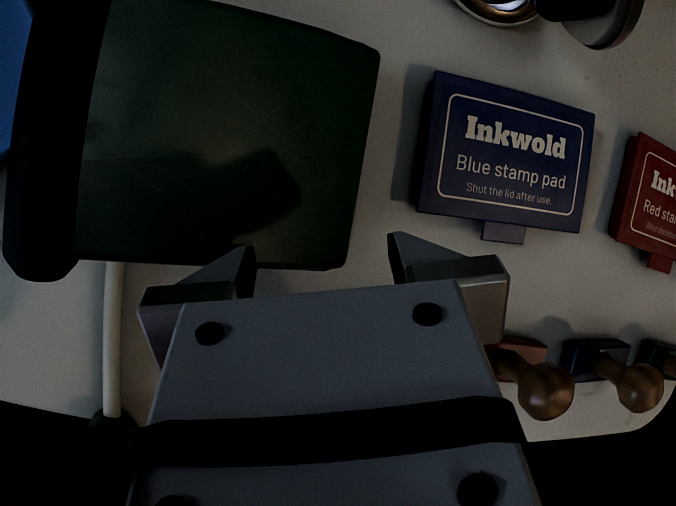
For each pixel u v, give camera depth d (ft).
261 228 0.607
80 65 0.445
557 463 4.332
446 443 0.239
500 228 0.887
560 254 0.984
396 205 0.883
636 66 0.952
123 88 0.487
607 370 0.959
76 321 0.791
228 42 0.534
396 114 0.853
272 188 0.603
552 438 1.088
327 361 0.311
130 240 0.528
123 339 0.816
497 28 0.864
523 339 0.968
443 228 0.912
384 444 0.242
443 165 0.836
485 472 0.229
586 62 0.920
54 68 0.429
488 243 0.939
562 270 0.993
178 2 0.493
